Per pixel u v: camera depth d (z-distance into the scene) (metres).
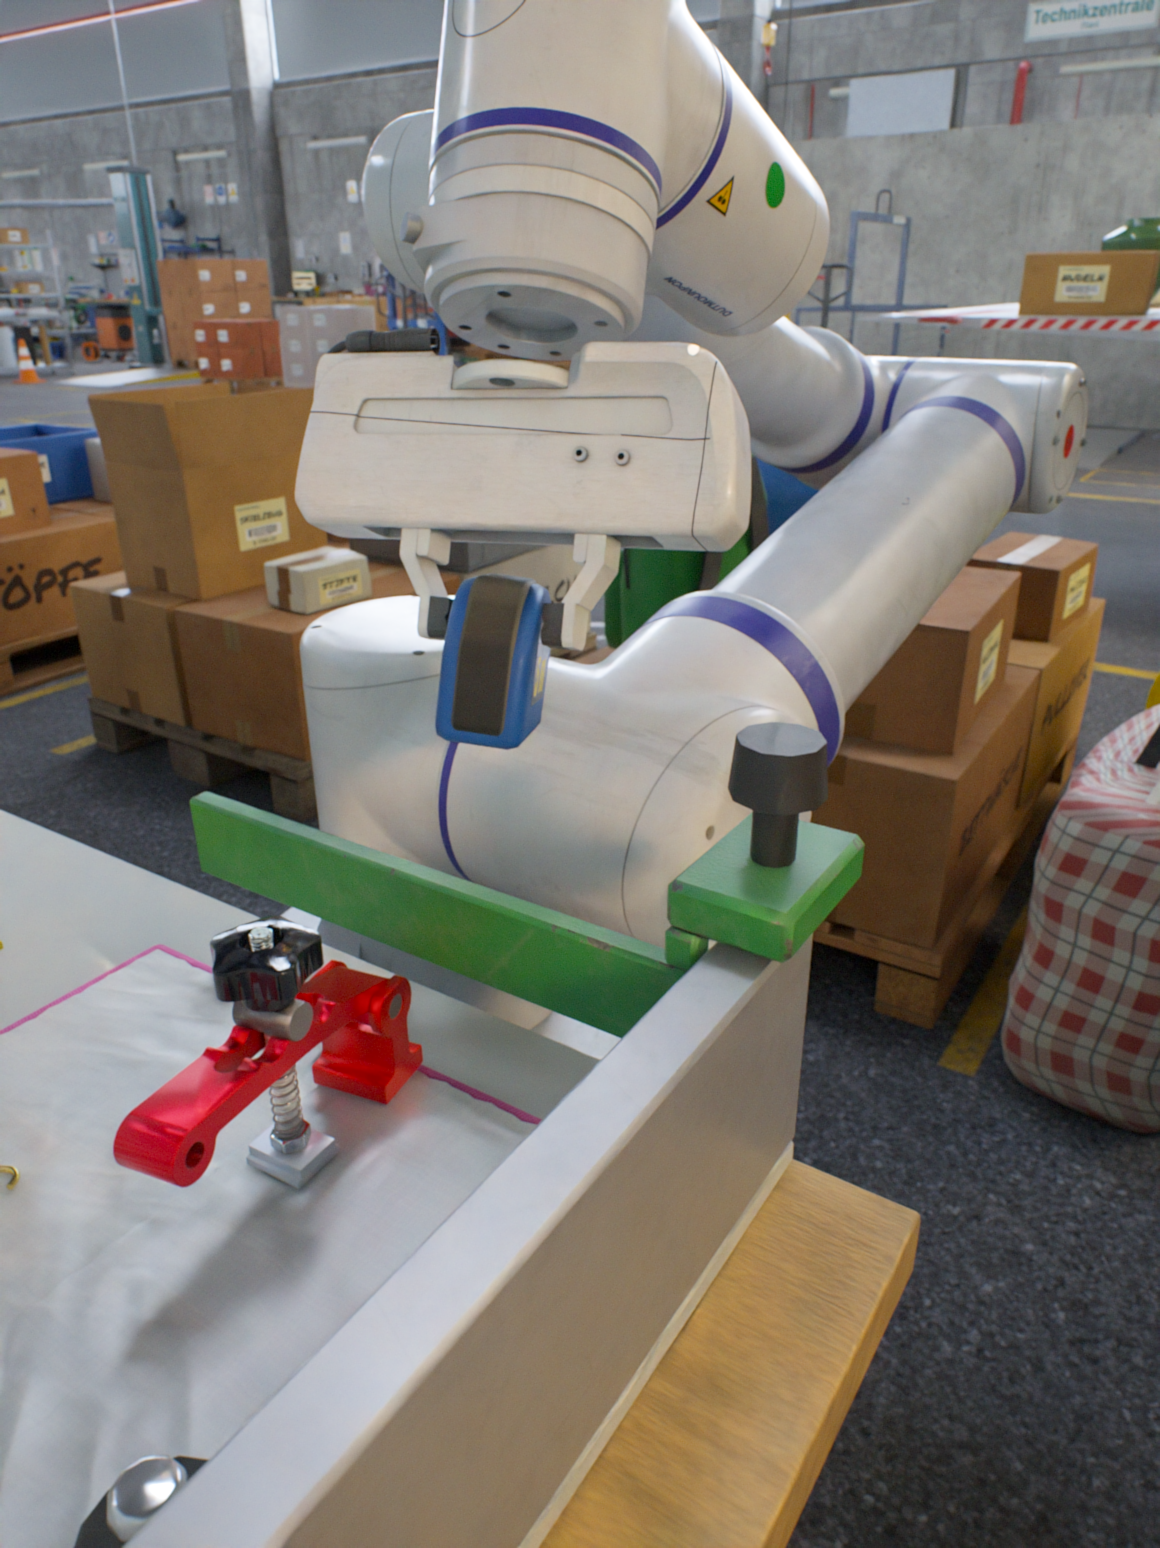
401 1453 0.227
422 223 0.445
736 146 0.510
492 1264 0.253
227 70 18.137
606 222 0.437
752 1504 0.312
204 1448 0.315
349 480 0.480
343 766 0.707
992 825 1.947
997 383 0.976
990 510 0.906
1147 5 11.216
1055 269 3.569
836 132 13.269
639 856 0.581
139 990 0.520
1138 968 1.444
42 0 19.891
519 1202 0.269
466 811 0.650
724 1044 0.337
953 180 8.877
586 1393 0.305
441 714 0.455
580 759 0.609
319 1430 0.216
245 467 2.574
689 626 0.684
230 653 2.451
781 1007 0.377
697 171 0.500
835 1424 0.354
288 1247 0.381
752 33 12.988
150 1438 0.318
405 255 0.647
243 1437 0.215
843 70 12.963
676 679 0.642
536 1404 0.278
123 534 2.658
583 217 0.431
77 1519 0.298
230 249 19.309
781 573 0.750
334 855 0.464
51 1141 0.429
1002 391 0.968
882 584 0.776
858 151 9.190
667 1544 0.303
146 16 18.688
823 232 0.598
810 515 0.819
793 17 13.121
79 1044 0.484
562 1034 0.783
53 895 0.604
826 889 0.371
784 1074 0.398
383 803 0.695
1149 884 1.420
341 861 0.463
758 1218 0.407
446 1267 0.252
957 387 0.975
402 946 0.460
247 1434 0.216
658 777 0.582
